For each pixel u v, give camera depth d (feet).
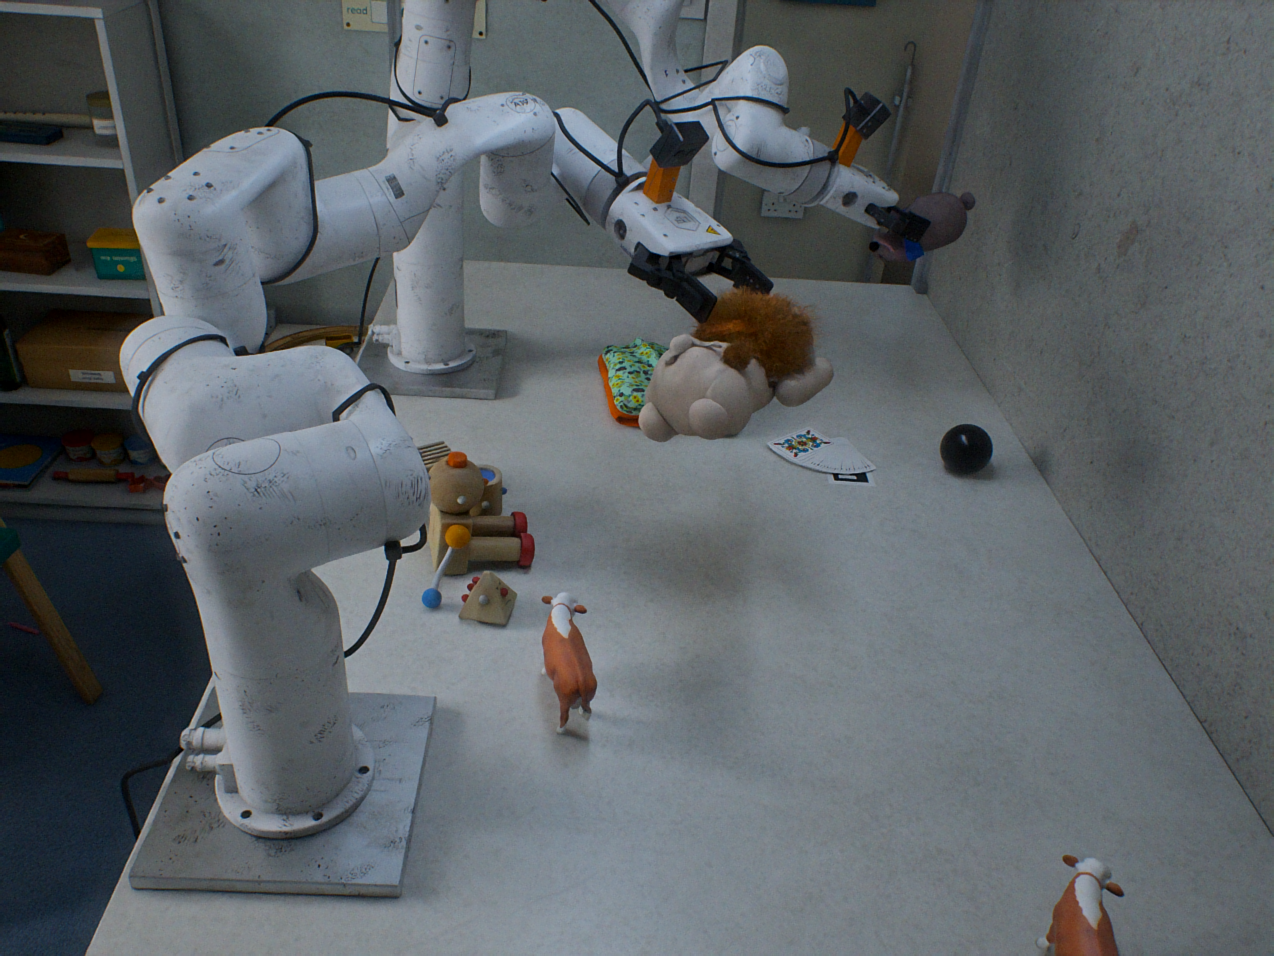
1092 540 4.017
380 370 4.801
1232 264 3.233
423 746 2.937
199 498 2.165
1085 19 4.290
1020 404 4.734
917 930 2.601
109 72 6.538
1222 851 2.864
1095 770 3.083
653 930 2.556
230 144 2.988
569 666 2.986
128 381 2.653
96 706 6.876
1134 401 3.763
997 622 3.629
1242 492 3.130
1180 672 3.400
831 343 5.465
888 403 4.942
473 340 5.123
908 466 4.470
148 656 7.291
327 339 7.978
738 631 3.505
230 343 2.953
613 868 2.697
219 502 2.165
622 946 2.515
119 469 8.746
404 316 4.728
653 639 3.445
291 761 2.575
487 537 3.663
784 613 3.599
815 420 4.760
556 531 3.917
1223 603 3.194
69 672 6.733
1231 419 3.200
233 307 2.919
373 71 7.410
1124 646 3.564
